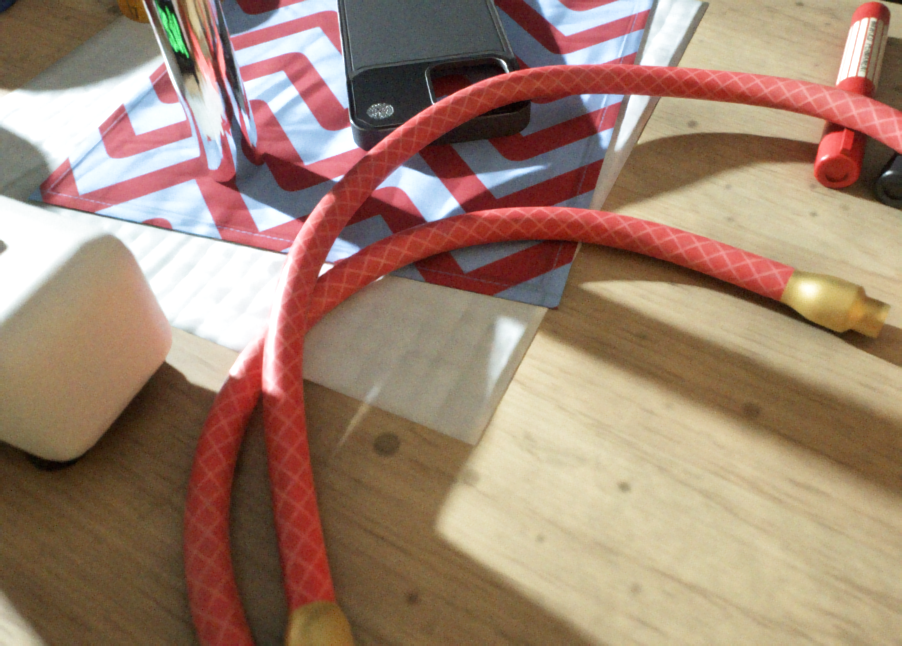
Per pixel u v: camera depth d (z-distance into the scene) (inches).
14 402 7.94
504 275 11.35
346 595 8.42
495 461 9.41
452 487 9.21
